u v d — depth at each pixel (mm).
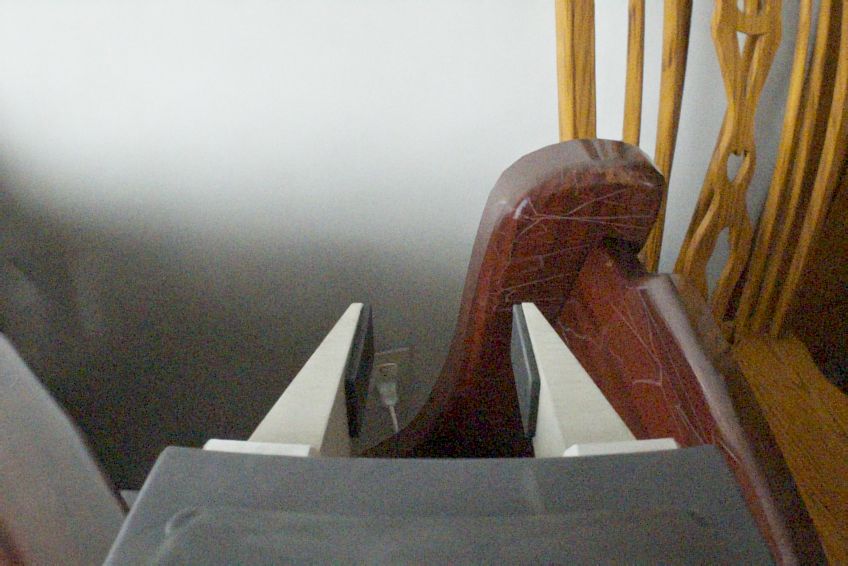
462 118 626
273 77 546
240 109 557
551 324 350
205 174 591
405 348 825
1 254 572
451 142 642
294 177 622
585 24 425
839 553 496
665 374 231
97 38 467
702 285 629
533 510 56
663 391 230
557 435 94
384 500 58
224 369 772
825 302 1126
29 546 184
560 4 419
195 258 652
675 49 475
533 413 115
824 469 589
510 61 595
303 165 616
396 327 800
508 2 551
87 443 247
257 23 507
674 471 59
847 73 570
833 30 629
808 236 676
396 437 458
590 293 304
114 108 516
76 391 731
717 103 689
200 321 711
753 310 1019
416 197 677
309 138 598
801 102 709
